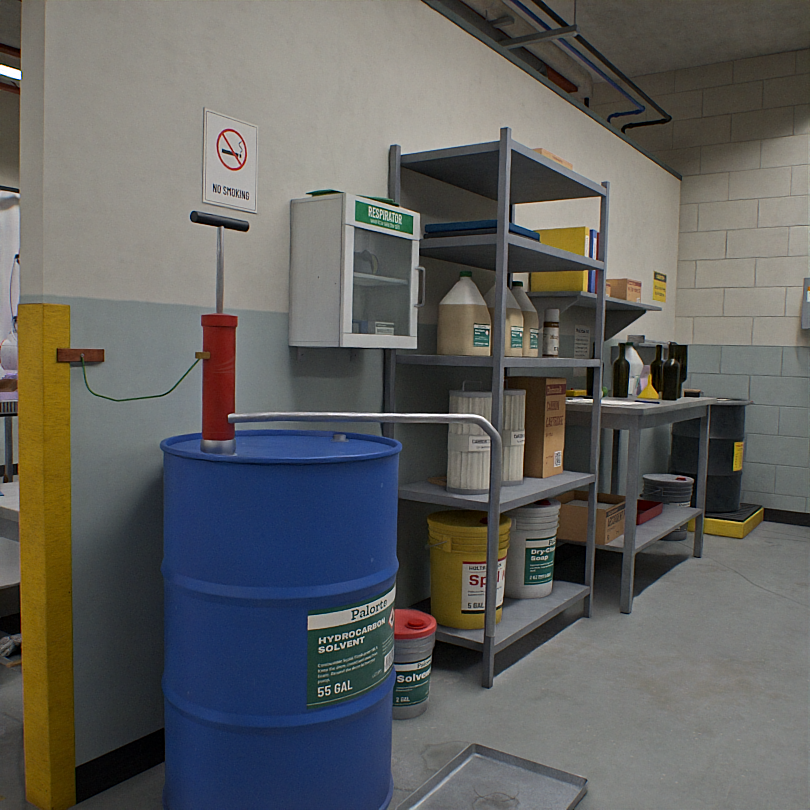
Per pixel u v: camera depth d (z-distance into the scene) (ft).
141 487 6.465
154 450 6.551
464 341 8.775
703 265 18.247
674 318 18.662
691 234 18.371
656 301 17.439
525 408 10.328
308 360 8.067
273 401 7.683
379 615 5.920
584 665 9.203
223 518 5.423
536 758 7.032
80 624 6.062
